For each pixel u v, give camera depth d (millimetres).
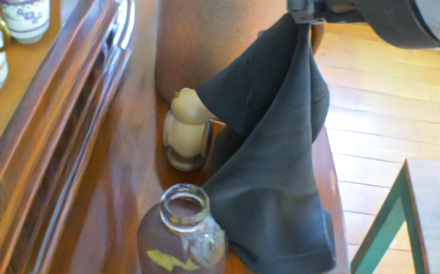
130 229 560
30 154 480
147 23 825
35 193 465
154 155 636
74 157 597
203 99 534
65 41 546
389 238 889
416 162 786
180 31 616
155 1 872
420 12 273
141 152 637
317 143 680
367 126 2279
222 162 591
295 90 459
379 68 2587
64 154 570
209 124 585
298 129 486
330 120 2278
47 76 504
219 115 525
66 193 564
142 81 727
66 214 549
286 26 455
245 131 541
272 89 499
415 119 2351
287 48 467
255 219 552
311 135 512
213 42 607
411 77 2570
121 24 787
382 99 2420
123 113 679
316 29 1975
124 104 691
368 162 2129
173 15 610
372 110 2357
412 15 272
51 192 547
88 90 639
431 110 2409
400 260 1811
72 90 561
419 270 690
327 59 2585
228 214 555
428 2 253
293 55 471
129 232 557
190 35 611
